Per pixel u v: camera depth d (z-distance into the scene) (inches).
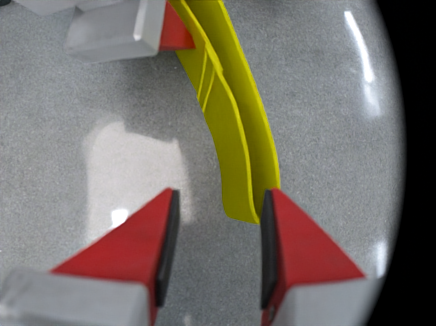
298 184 5.82
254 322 5.77
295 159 5.92
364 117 5.05
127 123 7.67
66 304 2.37
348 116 5.30
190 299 6.53
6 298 2.58
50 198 8.17
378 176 4.70
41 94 8.60
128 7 4.09
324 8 5.67
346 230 5.04
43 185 8.28
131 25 3.97
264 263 2.67
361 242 4.75
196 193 6.85
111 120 7.83
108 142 7.79
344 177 5.24
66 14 8.61
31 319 2.39
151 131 7.43
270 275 2.30
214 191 6.68
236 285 6.14
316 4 5.78
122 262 2.79
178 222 3.63
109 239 3.13
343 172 5.27
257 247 6.08
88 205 7.79
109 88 7.93
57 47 8.59
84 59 5.05
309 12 5.89
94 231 7.65
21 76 8.89
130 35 3.94
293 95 6.06
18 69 8.95
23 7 9.15
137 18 3.91
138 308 2.18
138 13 3.92
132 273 2.63
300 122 5.94
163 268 2.86
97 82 8.07
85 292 2.41
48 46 8.69
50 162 8.28
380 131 4.76
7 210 8.56
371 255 4.51
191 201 6.87
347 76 5.35
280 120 6.17
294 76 6.07
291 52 6.13
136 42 3.93
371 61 4.93
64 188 8.07
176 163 7.11
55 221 8.05
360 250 4.73
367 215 4.76
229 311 6.09
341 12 5.40
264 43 6.46
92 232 7.67
